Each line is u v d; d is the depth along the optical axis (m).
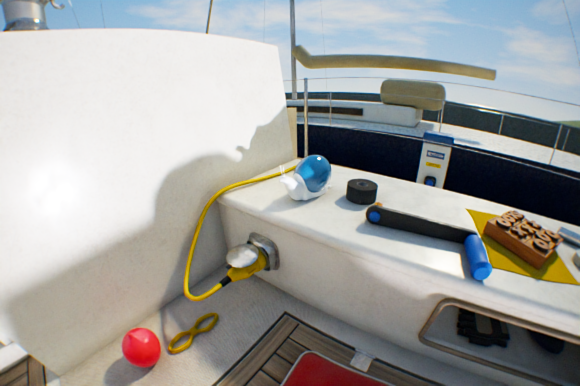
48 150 0.246
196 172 0.529
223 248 0.671
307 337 0.452
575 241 0.276
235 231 0.613
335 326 0.475
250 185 0.630
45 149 0.242
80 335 0.325
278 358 0.406
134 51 0.319
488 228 0.353
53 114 0.239
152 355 0.337
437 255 0.329
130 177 0.391
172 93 0.417
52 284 0.276
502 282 0.249
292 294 0.567
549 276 0.231
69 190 0.291
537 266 0.249
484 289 0.251
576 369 0.208
